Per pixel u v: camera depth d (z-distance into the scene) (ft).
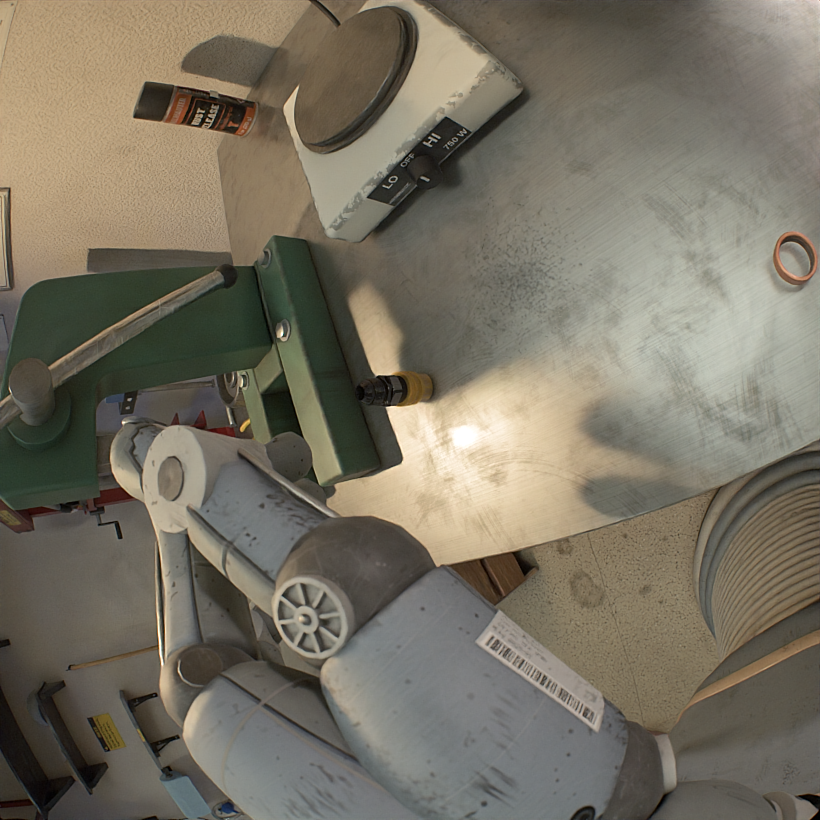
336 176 1.003
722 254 0.546
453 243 0.966
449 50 0.696
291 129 1.160
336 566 0.241
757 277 0.505
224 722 0.199
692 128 0.523
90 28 0.880
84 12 0.769
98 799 2.734
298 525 0.287
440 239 0.992
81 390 0.839
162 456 0.325
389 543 0.264
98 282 0.958
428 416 1.078
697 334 0.606
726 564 2.003
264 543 0.279
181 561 0.356
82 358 0.742
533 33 0.695
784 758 0.460
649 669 3.152
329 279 1.322
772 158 0.423
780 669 0.812
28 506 0.729
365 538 0.260
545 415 0.847
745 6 0.307
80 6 0.721
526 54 0.726
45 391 0.629
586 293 0.753
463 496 1.020
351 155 0.954
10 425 0.633
